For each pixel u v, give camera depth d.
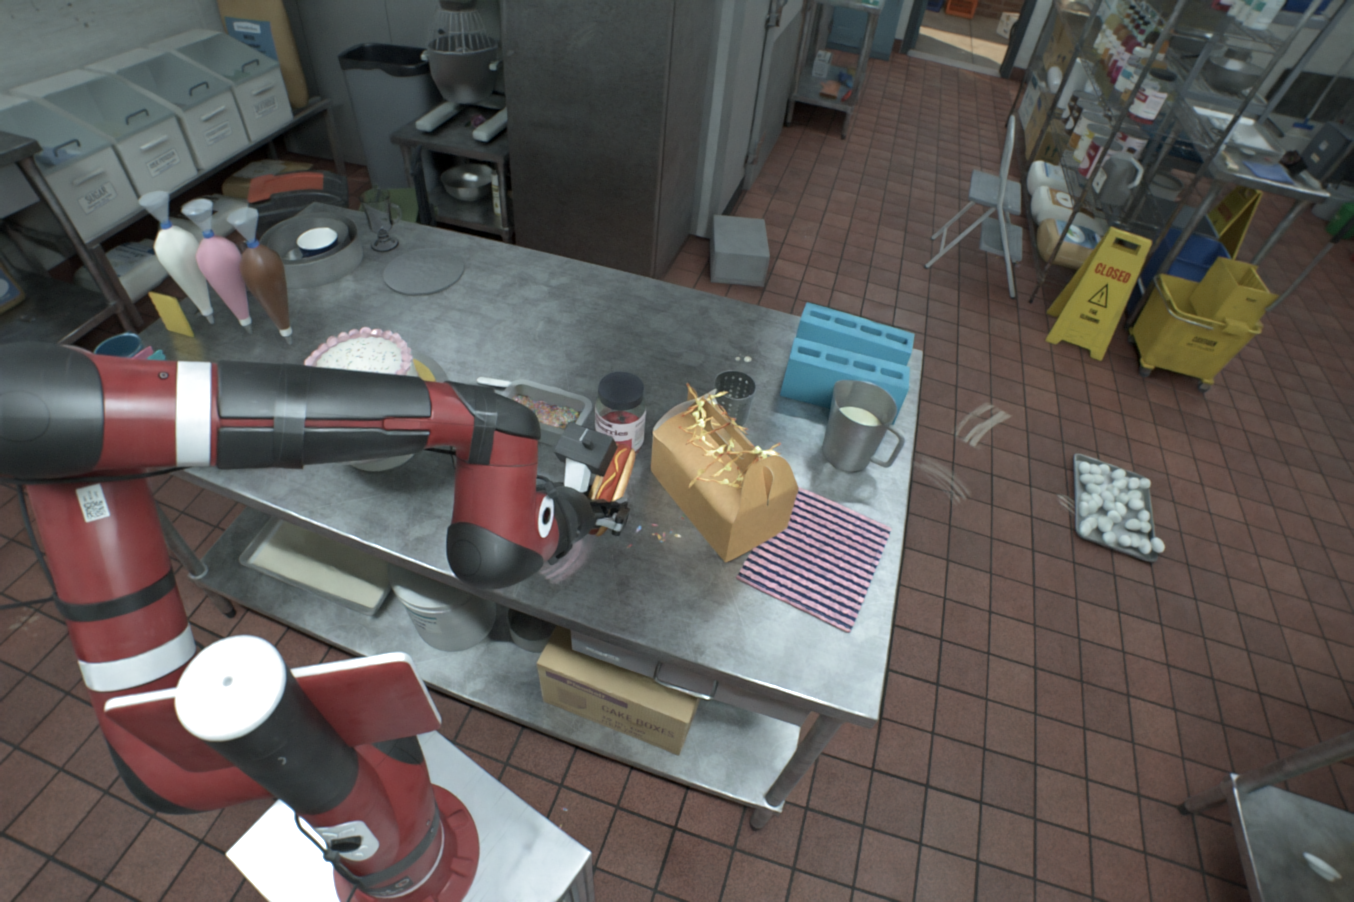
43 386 0.454
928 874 1.656
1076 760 1.874
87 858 1.523
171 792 0.651
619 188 2.819
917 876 1.654
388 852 0.740
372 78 3.165
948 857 1.685
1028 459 2.690
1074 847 1.711
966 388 2.950
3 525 2.118
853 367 1.404
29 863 1.508
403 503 1.223
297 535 1.909
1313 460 2.832
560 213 2.995
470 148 2.929
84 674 0.631
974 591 2.250
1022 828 1.741
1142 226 3.521
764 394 1.484
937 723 1.935
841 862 1.668
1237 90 3.243
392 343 1.217
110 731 0.639
